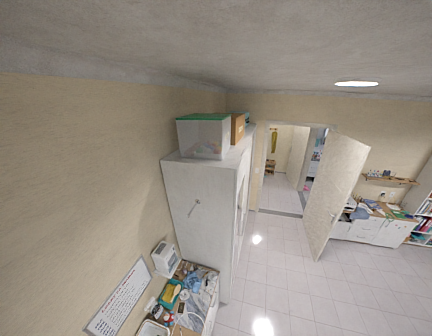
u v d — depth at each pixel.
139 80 0.806
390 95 1.924
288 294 1.936
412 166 2.235
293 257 2.450
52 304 0.505
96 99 0.605
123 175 0.803
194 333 1.023
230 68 0.850
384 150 2.271
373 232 2.419
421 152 2.117
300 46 0.460
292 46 0.464
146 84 0.872
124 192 0.821
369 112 2.122
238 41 0.439
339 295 1.880
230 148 1.323
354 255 2.408
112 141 0.712
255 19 0.309
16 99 0.379
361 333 1.510
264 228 3.079
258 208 3.552
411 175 2.294
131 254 0.905
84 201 0.608
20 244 0.417
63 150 0.514
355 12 0.258
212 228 1.244
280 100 2.431
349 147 1.777
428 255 2.303
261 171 3.075
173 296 1.219
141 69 0.735
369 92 1.888
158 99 1.000
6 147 0.373
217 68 0.849
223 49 0.516
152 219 1.091
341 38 0.377
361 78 0.879
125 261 0.860
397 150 2.212
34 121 0.424
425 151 2.095
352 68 0.695
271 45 0.465
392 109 2.015
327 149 2.406
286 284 2.058
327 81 1.192
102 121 0.647
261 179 3.152
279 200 3.942
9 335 0.395
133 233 0.912
